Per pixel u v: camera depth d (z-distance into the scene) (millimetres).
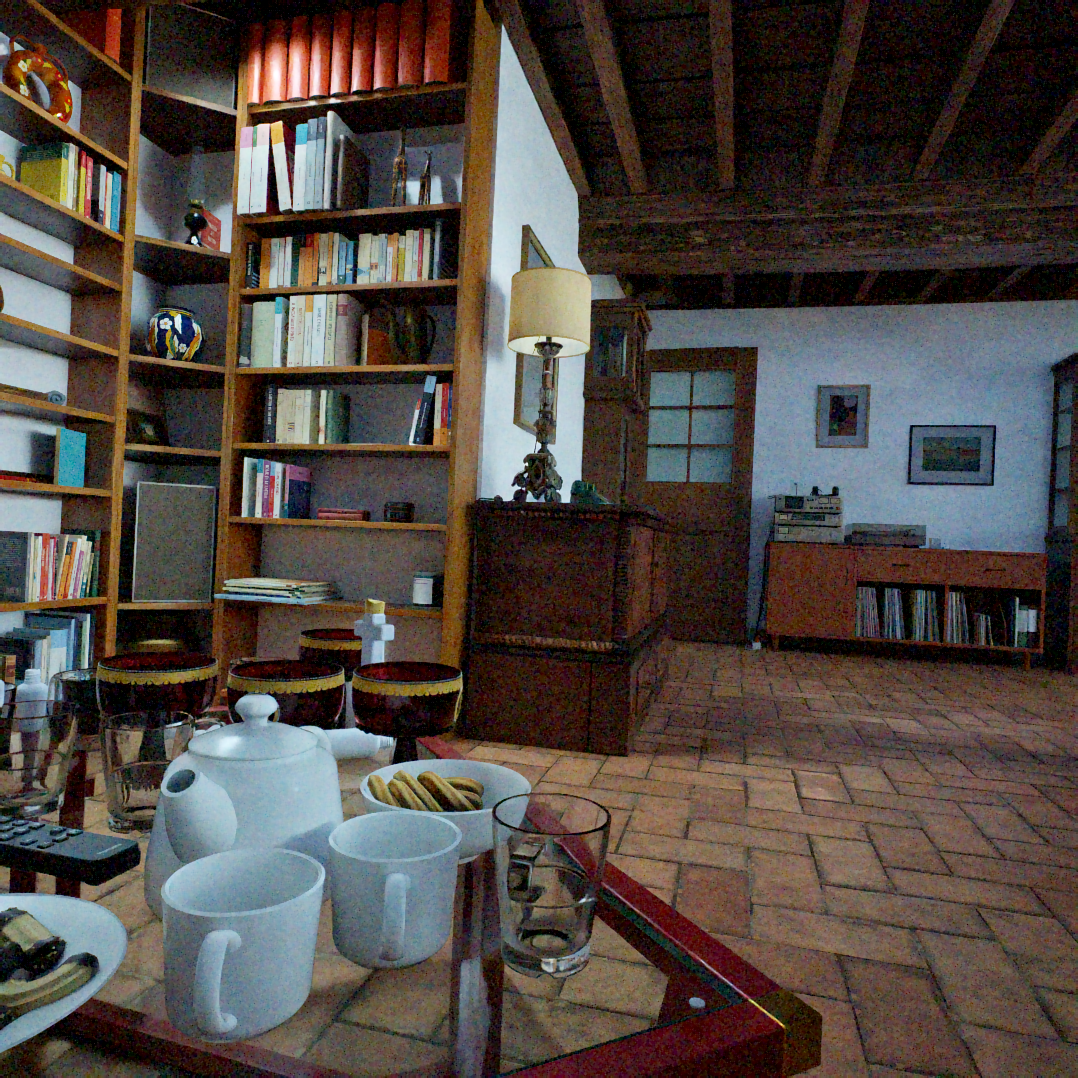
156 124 2691
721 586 5394
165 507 2554
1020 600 4909
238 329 2603
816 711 3156
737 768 2273
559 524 2435
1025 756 2567
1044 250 3430
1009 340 5042
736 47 2789
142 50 2471
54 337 2211
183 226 2877
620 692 2345
